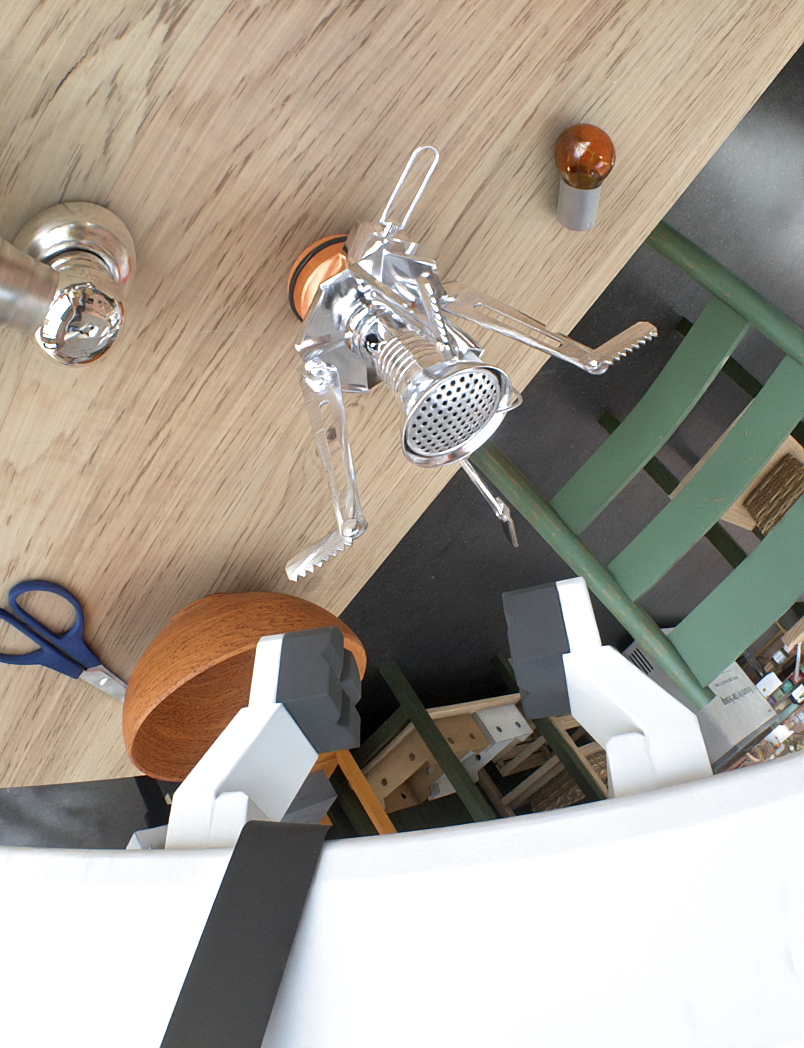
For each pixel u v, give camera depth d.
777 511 2.057
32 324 0.148
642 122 0.251
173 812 0.106
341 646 0.132
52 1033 0.072
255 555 0.330
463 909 0.077
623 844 0.078
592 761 2.938
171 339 0.223
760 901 0.067
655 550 0.751
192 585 0.321
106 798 2.090
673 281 1.660
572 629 0.114
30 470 0.228
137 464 0.253
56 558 0.263
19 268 0.140
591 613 0.116
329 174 0.208
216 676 0.364
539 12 0.193
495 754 2.800
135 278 0.200
